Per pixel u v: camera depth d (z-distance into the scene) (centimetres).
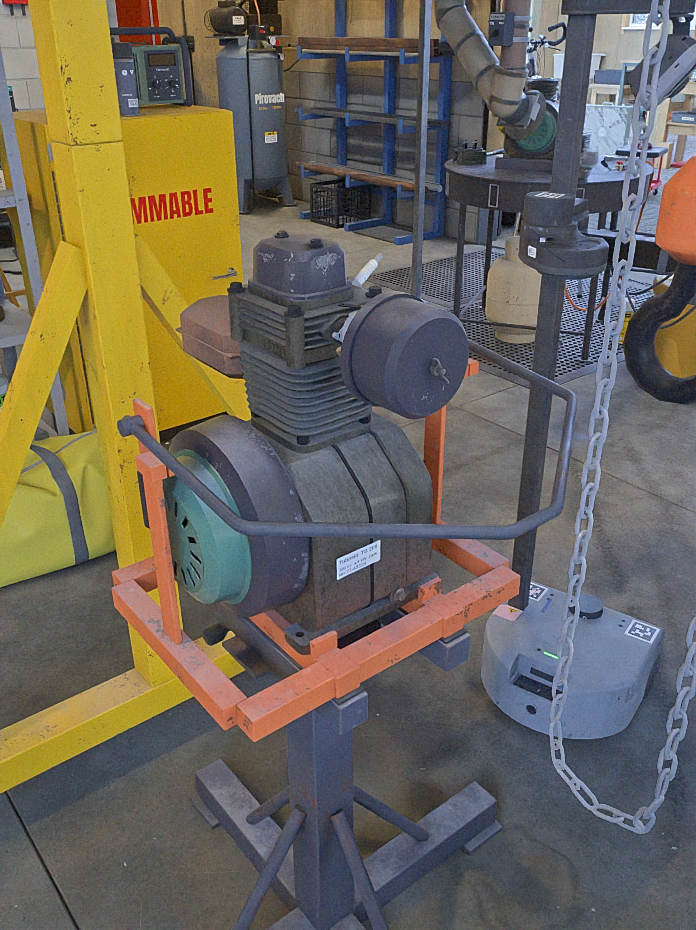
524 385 349.6
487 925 141.7
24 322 264.3
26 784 168.8
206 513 84.8
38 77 601.2
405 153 599.5
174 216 270.9
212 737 179.4
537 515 72.2
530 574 189.1
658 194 728.7
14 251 563.2
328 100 648.6
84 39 113.6
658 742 177.2
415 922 142.3
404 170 605.4
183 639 95.1
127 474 142.8
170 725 182.6
